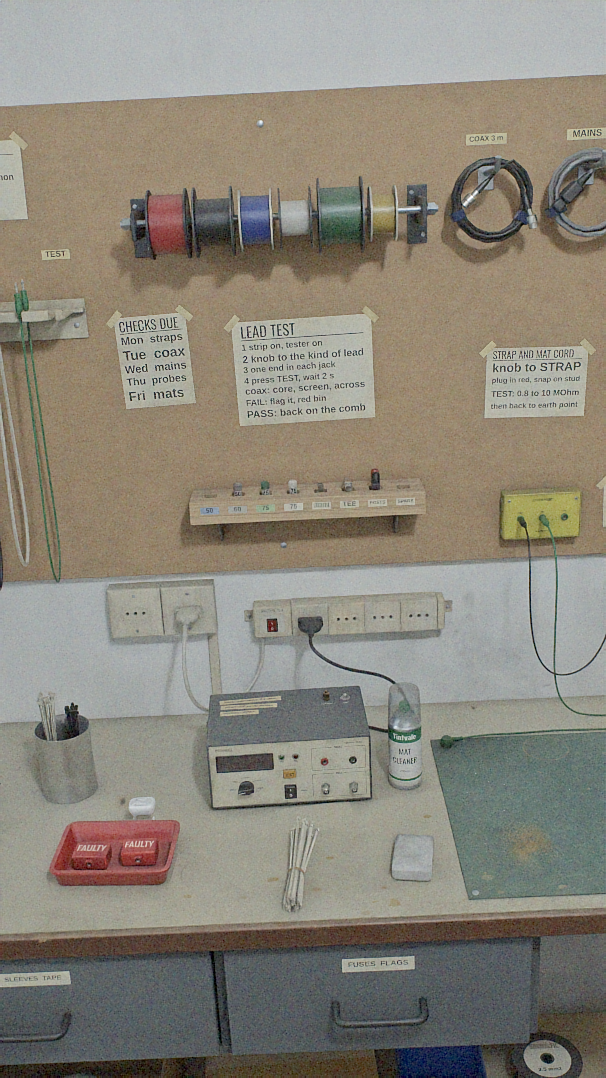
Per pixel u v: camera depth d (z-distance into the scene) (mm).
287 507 1577
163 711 1794
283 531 1668
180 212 1404
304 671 1771
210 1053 1371
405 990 1338
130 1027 1356
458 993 1341
